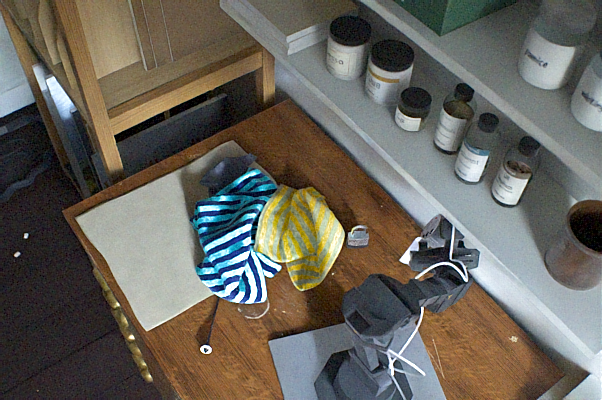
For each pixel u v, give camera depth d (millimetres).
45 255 2650
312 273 1557
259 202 1631
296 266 1579
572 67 880
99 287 2565
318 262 1555
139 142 2046
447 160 1236
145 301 1531
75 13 1376
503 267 1104
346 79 1359
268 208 1645
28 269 2610
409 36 1011
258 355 1455
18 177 2893
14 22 2198
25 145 3007
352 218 1676
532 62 890
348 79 1359
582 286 1054
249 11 1451
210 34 1814
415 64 1394
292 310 1521
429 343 1473
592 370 1384
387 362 1348
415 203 1680
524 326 1528
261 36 1447
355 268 1589
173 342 1471
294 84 1920
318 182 1744
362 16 1467
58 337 2437
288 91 1976
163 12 1673
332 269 1587
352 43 1279
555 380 1419
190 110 2099
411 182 1222
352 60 1314
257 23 1449
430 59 1343
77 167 2559
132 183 1739
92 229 1650
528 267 1097
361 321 1025
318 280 1535
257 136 1840
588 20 823
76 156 2329
